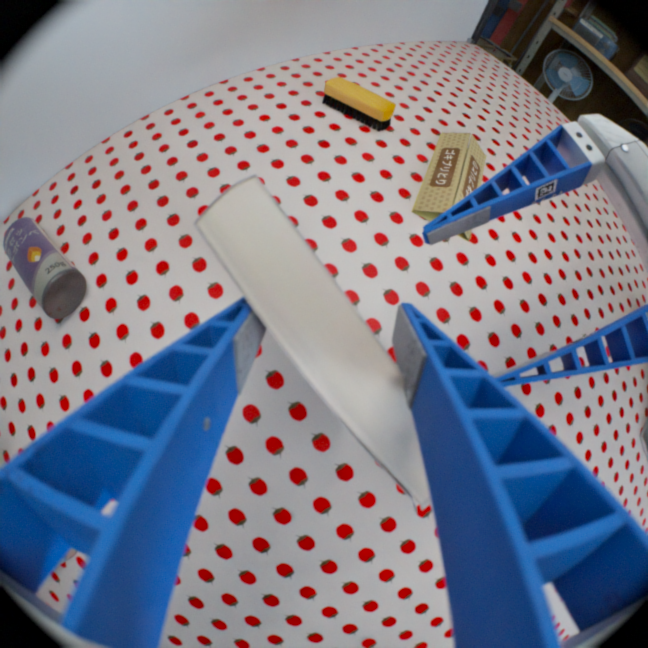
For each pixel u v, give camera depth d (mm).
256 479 293
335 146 423
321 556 275
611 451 343
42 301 251
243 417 309
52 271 257
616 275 444
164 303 331
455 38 627
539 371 132
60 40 175
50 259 264
